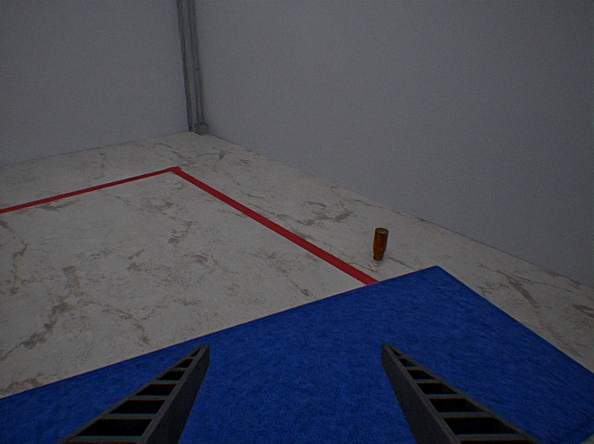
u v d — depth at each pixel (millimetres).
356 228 839
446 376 494
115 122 1278
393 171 903
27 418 426
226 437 415
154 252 733
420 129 822
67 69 1132
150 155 1215
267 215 880
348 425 431
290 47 1021
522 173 702
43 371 487
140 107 1316
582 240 663
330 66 945
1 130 1076
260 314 592
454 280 676
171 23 1287
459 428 111
